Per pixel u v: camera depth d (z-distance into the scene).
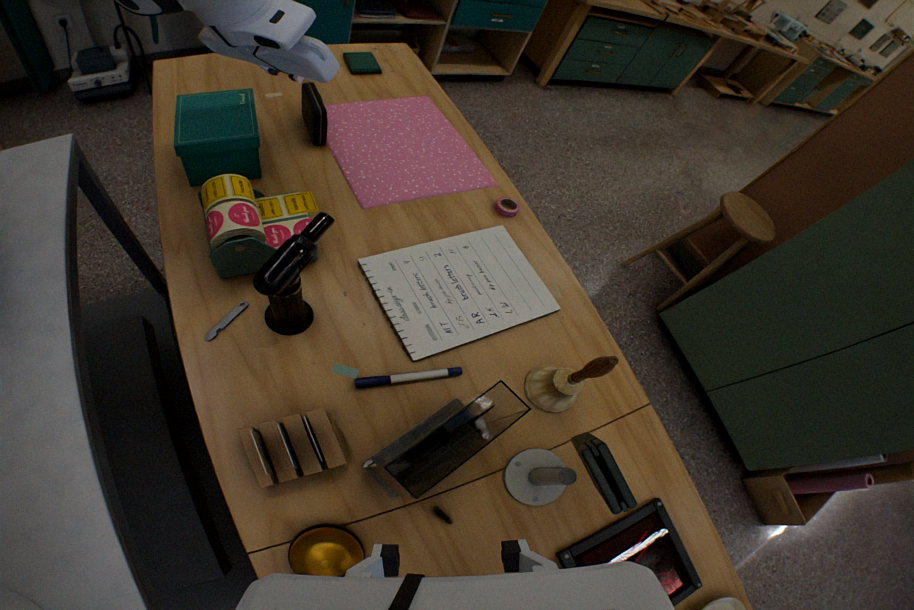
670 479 0.580
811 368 1.225
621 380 0.646
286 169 0.695
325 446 0.466
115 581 0.355
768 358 1.375
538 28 2.552
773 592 1.355
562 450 0.568
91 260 1.415
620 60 2.625
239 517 0.435
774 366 1.357
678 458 0.601
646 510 0.537
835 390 1.154
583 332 0.672
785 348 1.304
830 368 1.160
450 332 0.609
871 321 1.010
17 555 0.331
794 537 1.509
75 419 0.432
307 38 0.443
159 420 0.961
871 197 0.924
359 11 1.813
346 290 0.612
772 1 2.860
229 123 0.581
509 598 0.170
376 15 1.865
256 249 0.529
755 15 3.024
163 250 0.572
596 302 1.870
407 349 0.584
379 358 0.575
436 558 0.463
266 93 0.782
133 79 1.925
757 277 1.344
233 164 0.620
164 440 0.942
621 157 2.487
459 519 0.493
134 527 0.819
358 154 0.748
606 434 0.595
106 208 0.806
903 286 0.903
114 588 0.351
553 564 0.206
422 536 0.473
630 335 1.828
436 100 0.883
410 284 0.632
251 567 0.921
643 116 2.854
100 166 1.618
